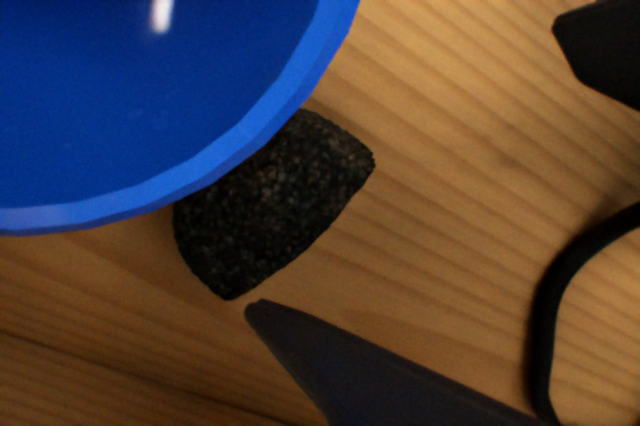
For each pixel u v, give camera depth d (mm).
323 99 174
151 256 197
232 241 144
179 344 218
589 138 191
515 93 180
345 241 202
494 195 198
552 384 251
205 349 221
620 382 255
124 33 117
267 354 225
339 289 212
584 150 193
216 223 145
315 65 69
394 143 184
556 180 198
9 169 82
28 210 76
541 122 186
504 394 252
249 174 143
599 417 267
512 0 165
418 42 169
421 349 232
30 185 80
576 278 222
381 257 207
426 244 206
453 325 228
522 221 205
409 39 168
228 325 216
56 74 104
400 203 196
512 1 165
